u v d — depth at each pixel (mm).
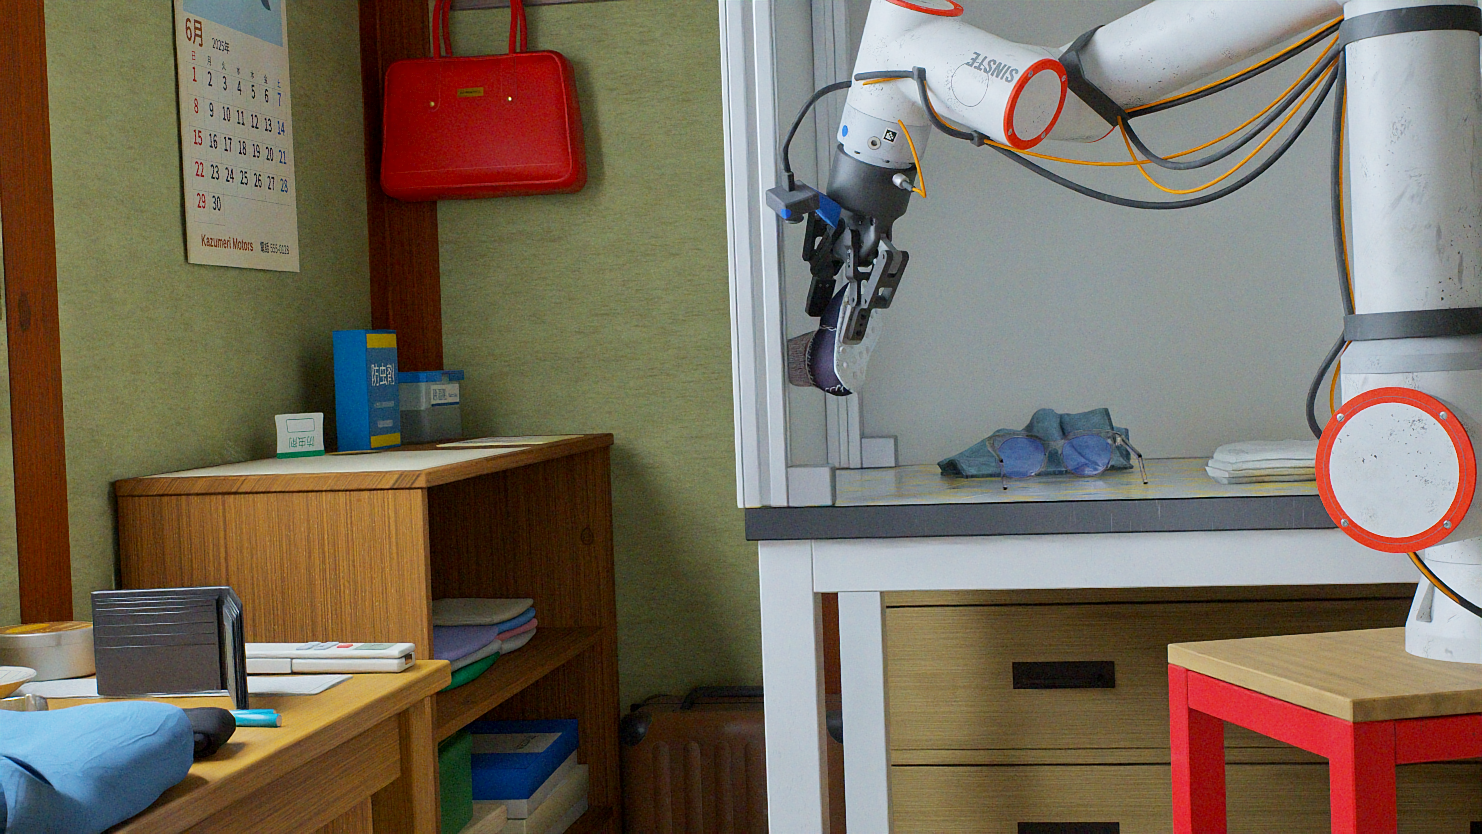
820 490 1893
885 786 2437
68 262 2181
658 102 3120
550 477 3087
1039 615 2621
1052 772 2626
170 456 2411
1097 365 2436
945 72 1761
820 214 1879
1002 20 2440
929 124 1842
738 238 1895
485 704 2451
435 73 3064
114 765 1256
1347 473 1483
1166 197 2415
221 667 1768
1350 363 1493
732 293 1898
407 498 2204
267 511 2229
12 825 1169
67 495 2163
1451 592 1507
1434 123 1455
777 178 1897
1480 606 1562
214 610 1760
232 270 2606
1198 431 2419
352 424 2758
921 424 2474
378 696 1736
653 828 2932
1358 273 1500
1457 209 1458
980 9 2444
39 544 2097
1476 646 1557
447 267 3180
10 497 2047
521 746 2871
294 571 2227
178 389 2438
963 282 2459
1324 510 1815
